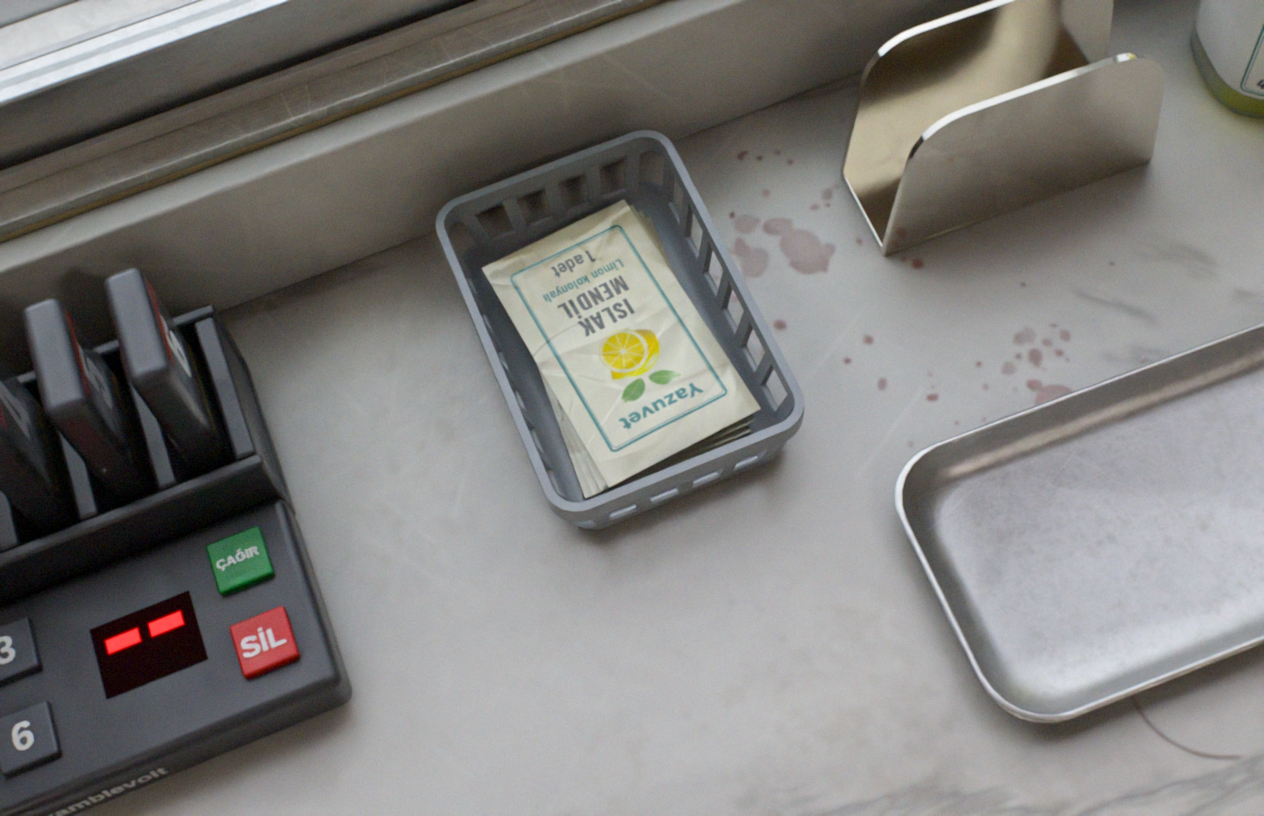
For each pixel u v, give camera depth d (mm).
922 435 665
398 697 628
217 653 610
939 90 697
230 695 602
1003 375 676
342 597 650
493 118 683
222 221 670
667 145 696
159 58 636
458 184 710
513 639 636
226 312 720
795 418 628
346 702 620
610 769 608
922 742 604
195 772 620
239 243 686
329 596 651
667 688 622
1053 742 601
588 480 656
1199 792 588
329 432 687
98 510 616
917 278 702
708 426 654
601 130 718
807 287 703
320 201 684
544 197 737
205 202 657
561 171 698
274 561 627
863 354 685
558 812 602
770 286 705
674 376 665
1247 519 633
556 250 699
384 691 630
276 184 664
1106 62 644
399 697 628
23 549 610
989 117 644
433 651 636
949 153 656
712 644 629
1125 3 766
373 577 653
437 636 639
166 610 620
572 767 610
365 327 711
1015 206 711
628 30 679
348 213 697
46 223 656
